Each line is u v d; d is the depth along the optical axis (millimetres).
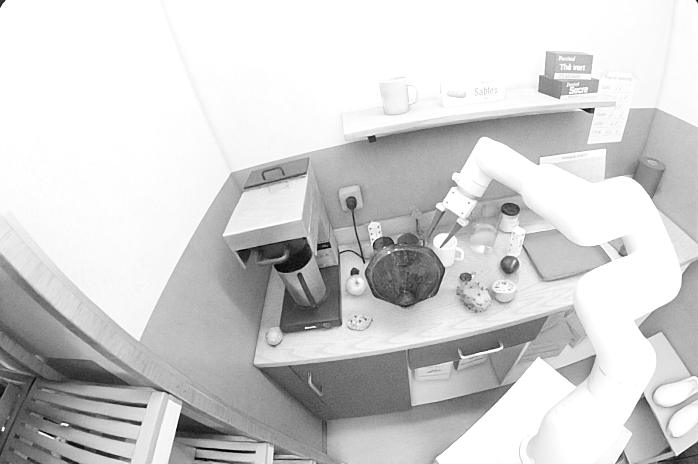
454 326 764
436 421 1260
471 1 602
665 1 485
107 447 269
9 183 218
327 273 969
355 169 942
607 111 793
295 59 701
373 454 1195
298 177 754
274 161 904
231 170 911
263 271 1046
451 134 871
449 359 868
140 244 465
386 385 980
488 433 591
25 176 243
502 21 632
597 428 253
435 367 1208
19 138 231
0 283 247
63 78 296
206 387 557
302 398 1039
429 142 888
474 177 605
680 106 639
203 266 668
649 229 265
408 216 1072
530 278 819
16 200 229
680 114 651
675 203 772
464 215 656
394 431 1267
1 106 198
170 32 599
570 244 874
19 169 233
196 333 579
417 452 1160
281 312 877
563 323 1170
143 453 264
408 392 1058
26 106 237
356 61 716
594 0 549
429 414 1297
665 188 814
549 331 1164
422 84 764
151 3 506
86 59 339
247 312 850
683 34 507
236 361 714
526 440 540
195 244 651
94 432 397
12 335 353
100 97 381
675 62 591
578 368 1234
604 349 248
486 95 673
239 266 864
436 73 742
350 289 887
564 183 334
